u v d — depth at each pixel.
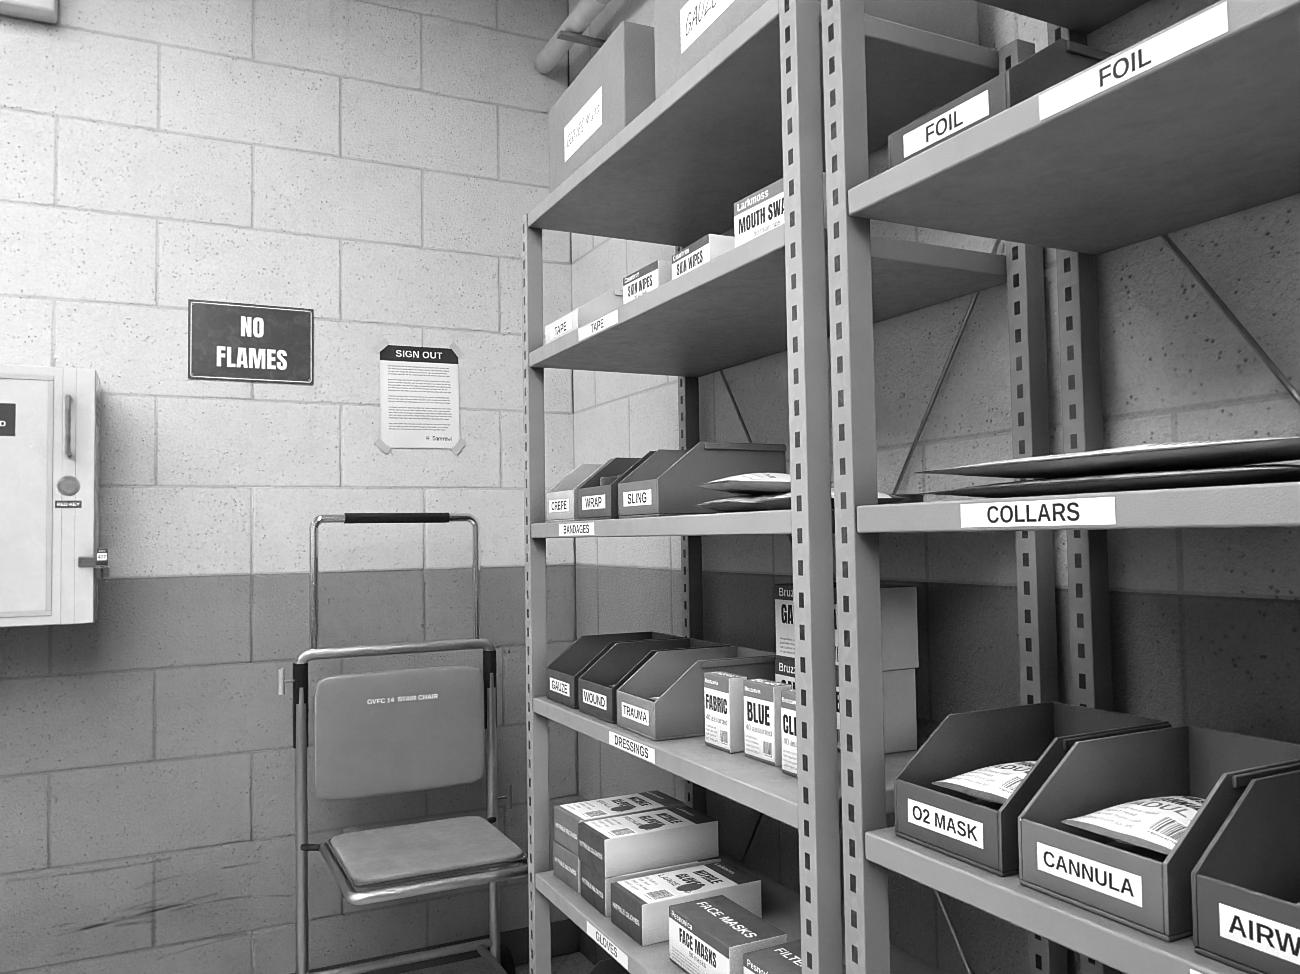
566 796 2.865
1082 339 1.259
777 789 1.251
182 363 2.470
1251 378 1.113
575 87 1.926
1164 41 0.753
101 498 2.378
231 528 2.502
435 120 2.788
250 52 2.578
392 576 2.674
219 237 2.522
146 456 2.425
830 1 1.127
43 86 2.364
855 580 1.083
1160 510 0.755
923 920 1.584
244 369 2.530
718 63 1.356
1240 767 0.957
